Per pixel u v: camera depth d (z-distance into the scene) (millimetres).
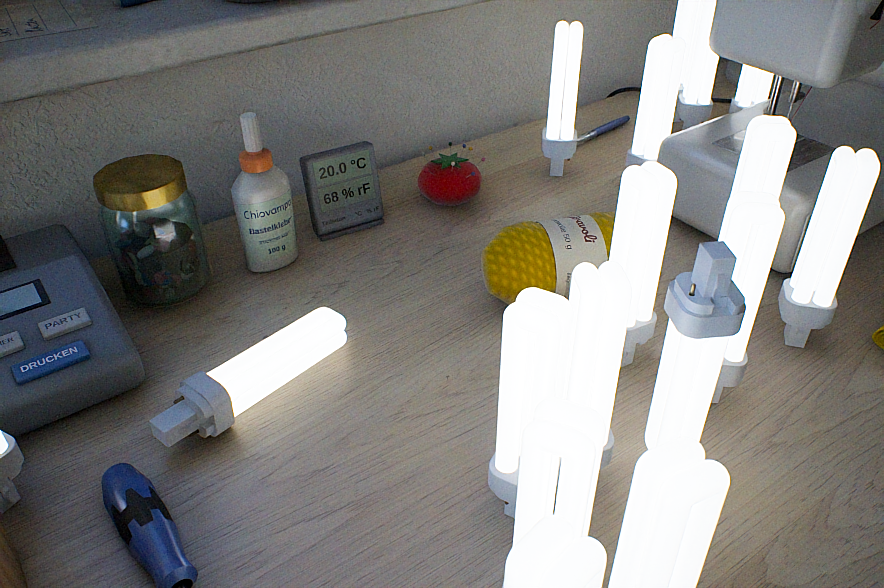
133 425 479
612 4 878
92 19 586
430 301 585
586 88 921
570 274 539
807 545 404
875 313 569
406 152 805
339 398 498
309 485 439
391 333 553
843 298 584
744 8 552
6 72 514
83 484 441
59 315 497
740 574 390
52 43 540
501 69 827
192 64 626
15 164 583
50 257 533
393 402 495
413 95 774
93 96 592
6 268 520
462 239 658
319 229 651
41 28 568
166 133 641
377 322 564
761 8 541
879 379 509
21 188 594
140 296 584
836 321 561
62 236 557
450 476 444
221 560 399
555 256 535
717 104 903
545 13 825
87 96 589
